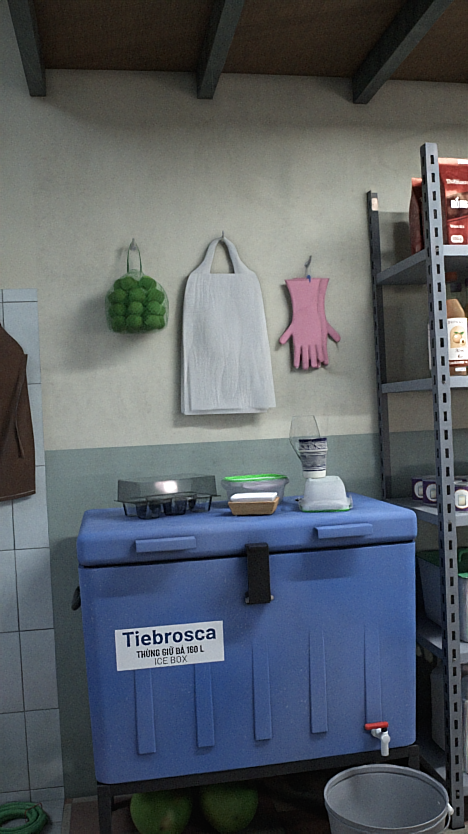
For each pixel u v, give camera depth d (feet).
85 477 7.267
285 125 7.610
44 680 7.197
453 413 7.921
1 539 7.131
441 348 6.323
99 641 5.557
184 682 5.674
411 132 7.845
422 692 7.863
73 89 7.245
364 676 5.921
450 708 6.339
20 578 7.160
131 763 5.618
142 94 7.361
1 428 7.059
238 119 7.526
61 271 7.228
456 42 7.012
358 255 7.741
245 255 7.537
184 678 5.673
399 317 7.817
